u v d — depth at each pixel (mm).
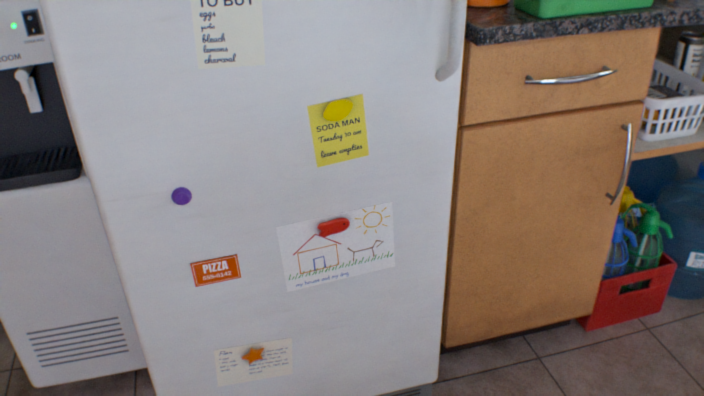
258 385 1184
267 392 1201
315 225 1014
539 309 1381
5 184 1123
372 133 949
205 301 1041
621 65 1081
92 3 748
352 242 1054
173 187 911
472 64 1003
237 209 960
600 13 984
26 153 1210
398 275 1125
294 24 828
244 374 1157
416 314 1192
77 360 1391
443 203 1061
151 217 929
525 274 1306
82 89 801
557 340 1509
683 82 1340
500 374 1424
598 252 1330
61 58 773
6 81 1135
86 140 839
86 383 1447
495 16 983
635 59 1082
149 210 921
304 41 844
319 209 1000
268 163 930
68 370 1401
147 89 823
